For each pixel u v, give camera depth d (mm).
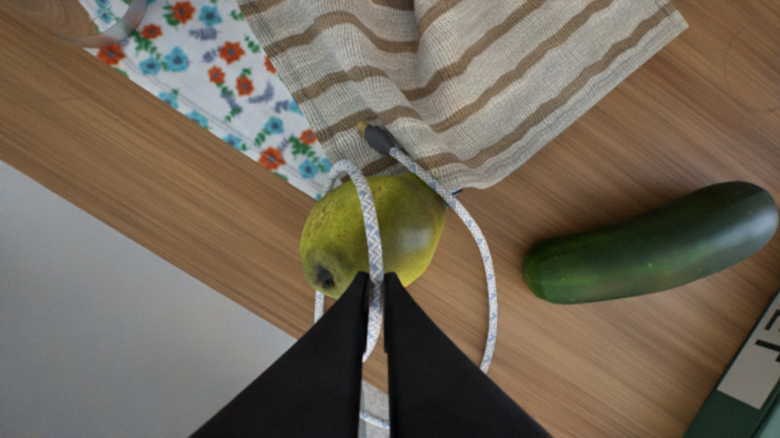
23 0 175
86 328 492
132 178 232
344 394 83
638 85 260
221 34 234
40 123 227
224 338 523
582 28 251
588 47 252
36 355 447
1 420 377
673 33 257
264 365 517
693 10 262
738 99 267
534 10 247
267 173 239
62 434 393
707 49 264
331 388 84
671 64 262
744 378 255
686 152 264
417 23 231
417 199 184
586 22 251
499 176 238
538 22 247
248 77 236
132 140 231
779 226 271
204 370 508
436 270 249
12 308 468
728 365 269
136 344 503
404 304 124
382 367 247
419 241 178
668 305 264
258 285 239
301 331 242
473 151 241
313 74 235
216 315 526
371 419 246
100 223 512
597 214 259
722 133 266
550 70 249
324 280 181
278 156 238
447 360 95
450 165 209
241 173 237
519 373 256
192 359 511
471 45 232
